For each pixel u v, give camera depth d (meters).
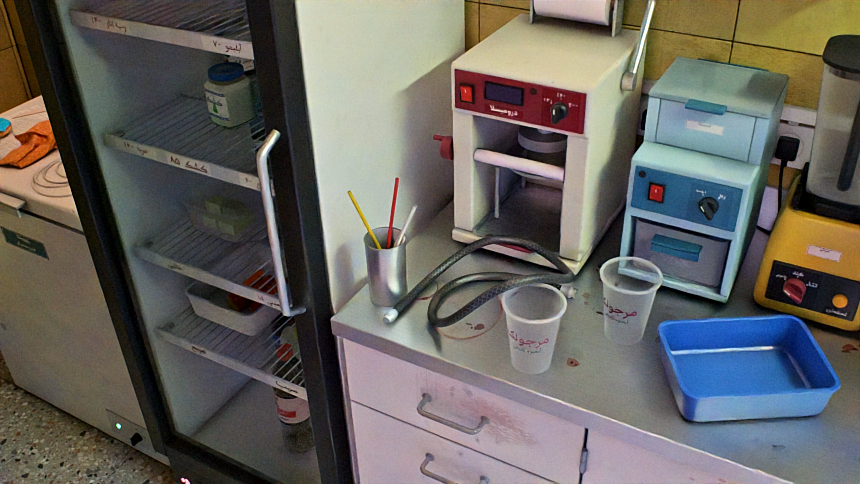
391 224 1.364
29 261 2.024
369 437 1.532
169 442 1.995
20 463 2.283
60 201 1.821
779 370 1.221
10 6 2.420
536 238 1.483
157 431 1.977
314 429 1.606
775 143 1.458
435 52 1.556
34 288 2.086
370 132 1.425
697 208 1.286
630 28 1.498
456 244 1.539
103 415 2.268
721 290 1.344
